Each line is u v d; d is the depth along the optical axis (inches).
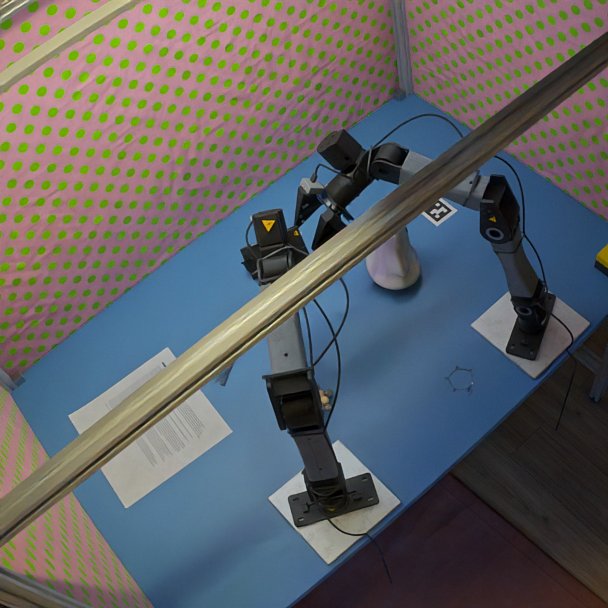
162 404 29.56
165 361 74.37
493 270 74.25
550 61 66.28
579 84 36.47
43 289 71.41
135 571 62.92
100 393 73.52
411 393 68.50
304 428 53.84
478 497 94.71
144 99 65.66
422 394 68.27
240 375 72.26
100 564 55.28
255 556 62.32
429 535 92.92
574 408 99.26
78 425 71.80
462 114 84.43
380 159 58.22
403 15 79.45
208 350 30.60
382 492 63.43
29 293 70.42
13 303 69.70
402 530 93.86
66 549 49.10
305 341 73.20
